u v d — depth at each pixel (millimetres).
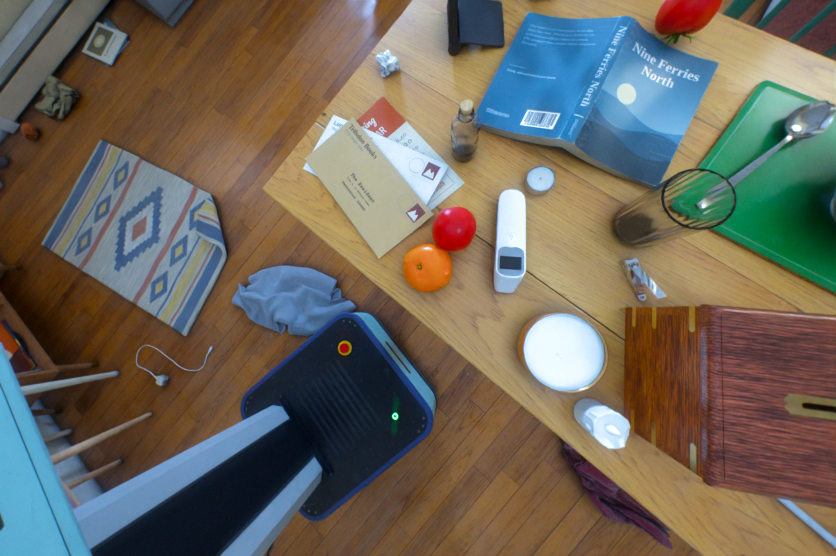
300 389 925
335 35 1392
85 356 1407
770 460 223
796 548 309
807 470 219
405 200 430
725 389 234
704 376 244
